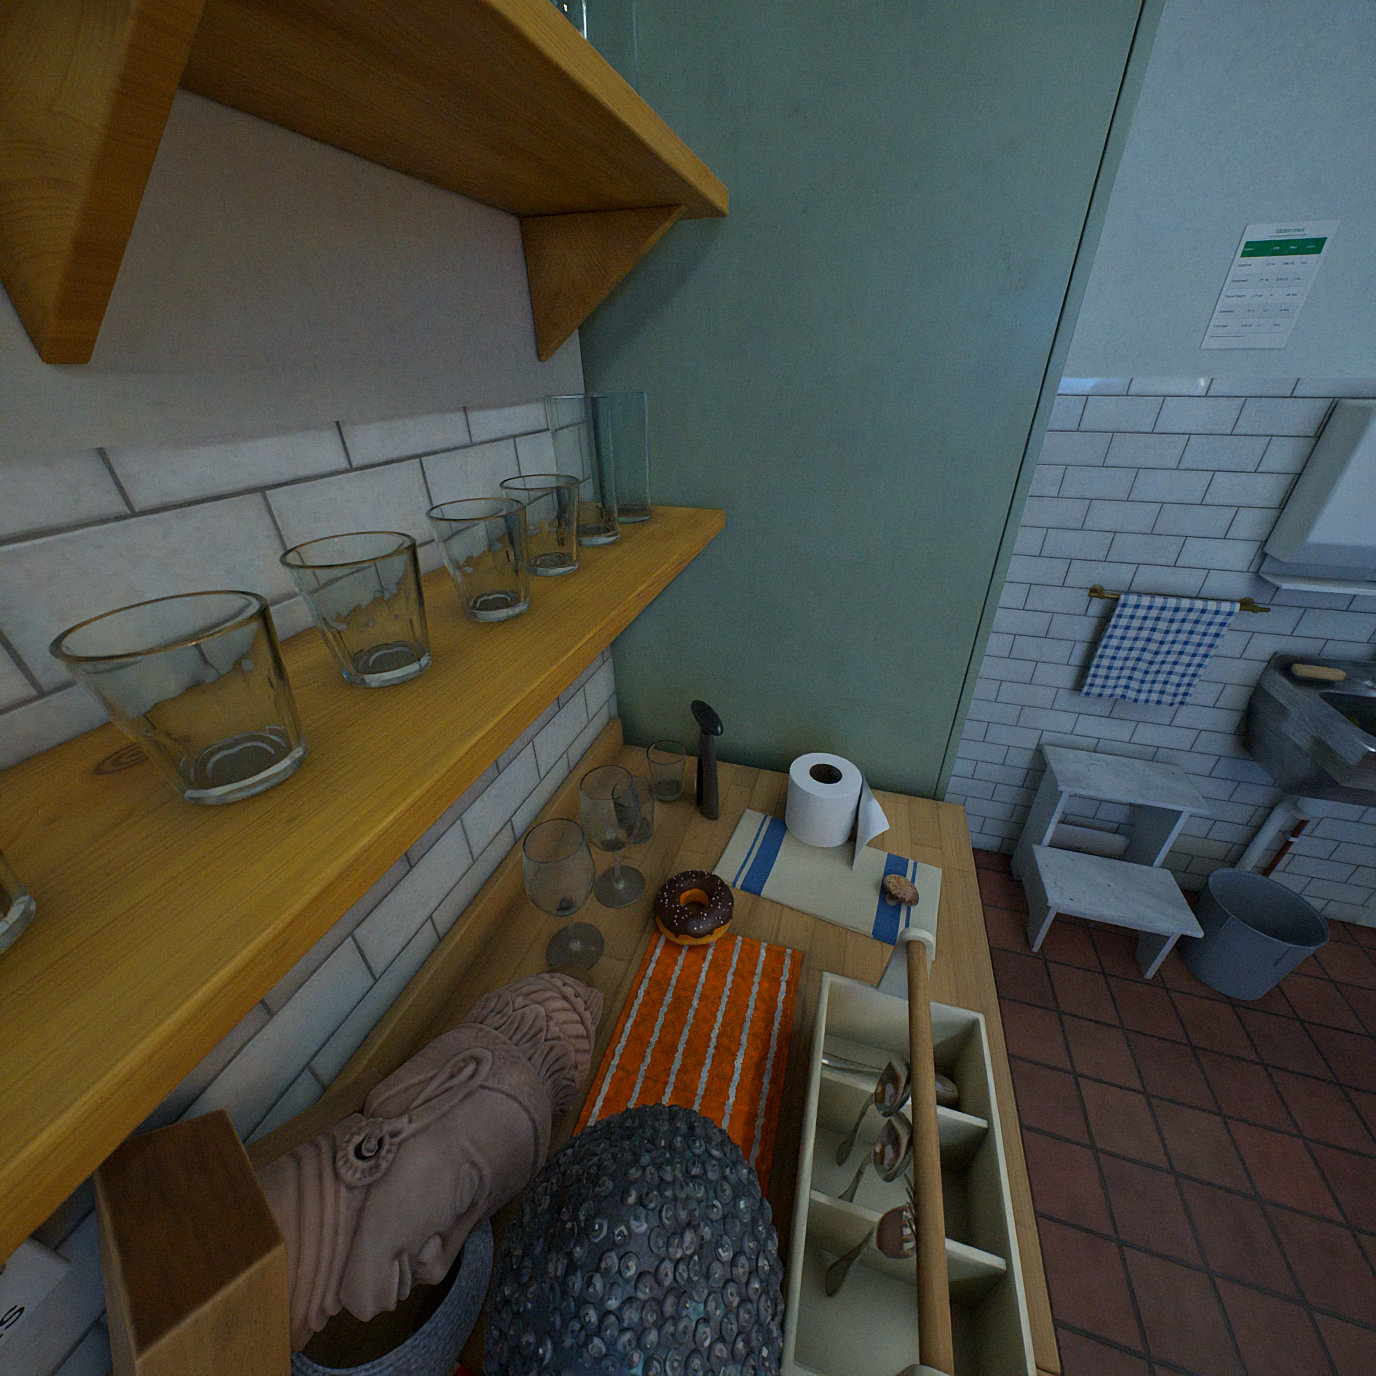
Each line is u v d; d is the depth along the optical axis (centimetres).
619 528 66.8
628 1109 35.2
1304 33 94.3
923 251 59.7
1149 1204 113.2
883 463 70.8
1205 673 147.0
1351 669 135.7
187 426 33.4
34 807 25.3
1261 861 167.8
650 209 55.3
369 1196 36.4
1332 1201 113.5
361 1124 38.6
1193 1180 116.5
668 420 75.8
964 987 63.4
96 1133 15.5
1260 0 93.9
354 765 27.8
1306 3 92.8
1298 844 162.1
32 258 24.3
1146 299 115.6
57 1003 17.5
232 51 27.2
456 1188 38.5
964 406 65.4
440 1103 40.9
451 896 63.7
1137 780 153.1
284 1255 30.1
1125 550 138.6
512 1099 43.1
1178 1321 99.5
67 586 29.3
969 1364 39.1
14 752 28.2
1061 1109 127.6
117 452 30.5
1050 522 140.3
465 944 64.2
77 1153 15.2
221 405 35.0
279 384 38.2
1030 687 162.2
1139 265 113.5
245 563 37.6
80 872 22.0
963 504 70.4
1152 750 161.0
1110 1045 139.4
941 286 60.7
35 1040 16.6
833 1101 48.4
